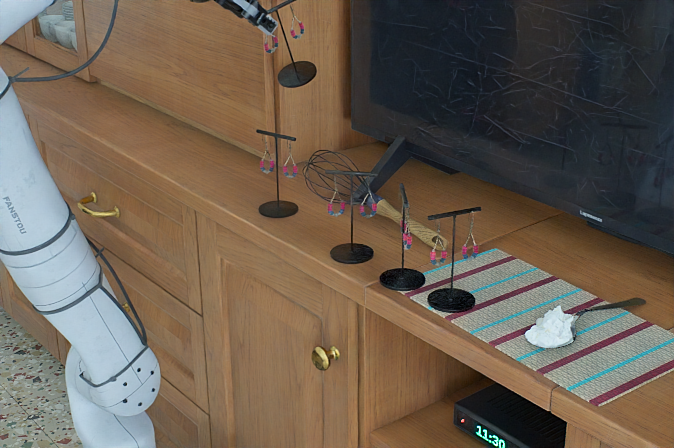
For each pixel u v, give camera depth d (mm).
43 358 2517
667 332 1202
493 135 1437
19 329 2648
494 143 1439
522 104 1380
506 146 1423
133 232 1857
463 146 1490
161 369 1903
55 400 2348
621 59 1236
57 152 2055
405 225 1311
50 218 1135
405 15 1516
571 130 1325
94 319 1217
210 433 1811
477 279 1331
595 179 1314
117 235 1910
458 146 1498
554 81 1327
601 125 1285
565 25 1290
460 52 1446
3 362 2501
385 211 1481
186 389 1840
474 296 1289
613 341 1185
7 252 1137
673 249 1247
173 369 1862
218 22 1717
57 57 2272
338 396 1450
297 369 1522
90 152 1908
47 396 2364
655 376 1116
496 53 1393
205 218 1623
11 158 1078
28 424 2263
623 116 1255
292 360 1526
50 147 2077
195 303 1725
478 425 1424
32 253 1138
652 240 1269
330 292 1400
